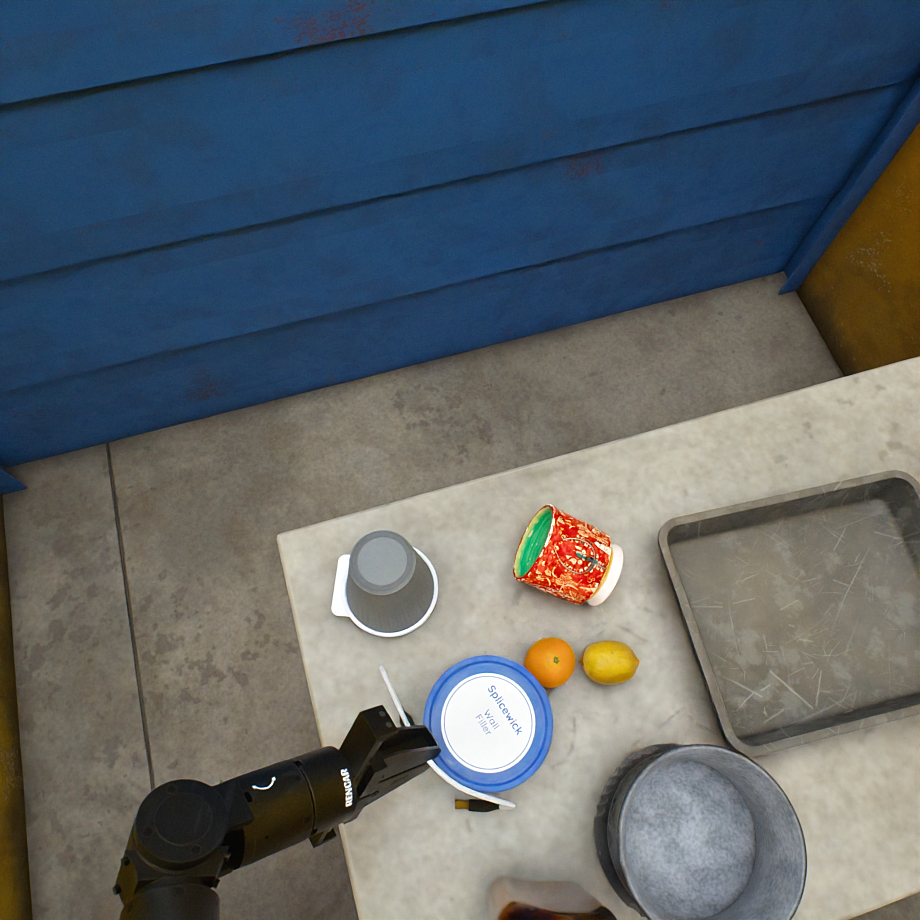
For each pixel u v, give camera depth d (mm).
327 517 1724
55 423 1647
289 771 537
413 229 1408
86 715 1544
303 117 1100
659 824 699
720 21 1169
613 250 1688
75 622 1618
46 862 1438
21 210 1099
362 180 1246
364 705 746
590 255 1678
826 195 1745
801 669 765
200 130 1068
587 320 1944
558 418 1837
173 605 1637
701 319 1960
